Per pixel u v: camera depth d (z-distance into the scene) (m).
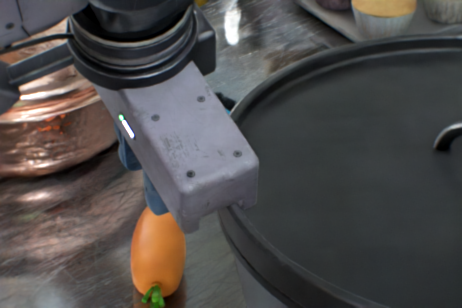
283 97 0.800
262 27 1.295
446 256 0.654
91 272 0.941
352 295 0.609
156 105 0.620
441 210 0.690
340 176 0.720
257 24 1.301
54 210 1.011
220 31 1.288
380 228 0.676
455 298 0.624
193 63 0.638
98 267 0.946
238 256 0.677
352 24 1.296
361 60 0.842
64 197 1.028
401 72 0.827
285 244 0.664
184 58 0.628
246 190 0.617
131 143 0.649
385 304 0.620
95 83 0.631
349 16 1.313
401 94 0.802
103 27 0.597
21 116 0.982
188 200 0.597
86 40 0.610
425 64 0.837
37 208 1.014
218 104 0.621
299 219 0.683
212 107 0.620
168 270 0.894
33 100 0.991
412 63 0.838
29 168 1.020
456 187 0.709
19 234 0.983
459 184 0.712
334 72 0.828
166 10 0.592
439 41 0.850
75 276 0.937
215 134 0.610
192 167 0.598
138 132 0.623
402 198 0.700
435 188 0.709
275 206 0.694
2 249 0.966
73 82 1.006
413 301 0.622
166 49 0.617
